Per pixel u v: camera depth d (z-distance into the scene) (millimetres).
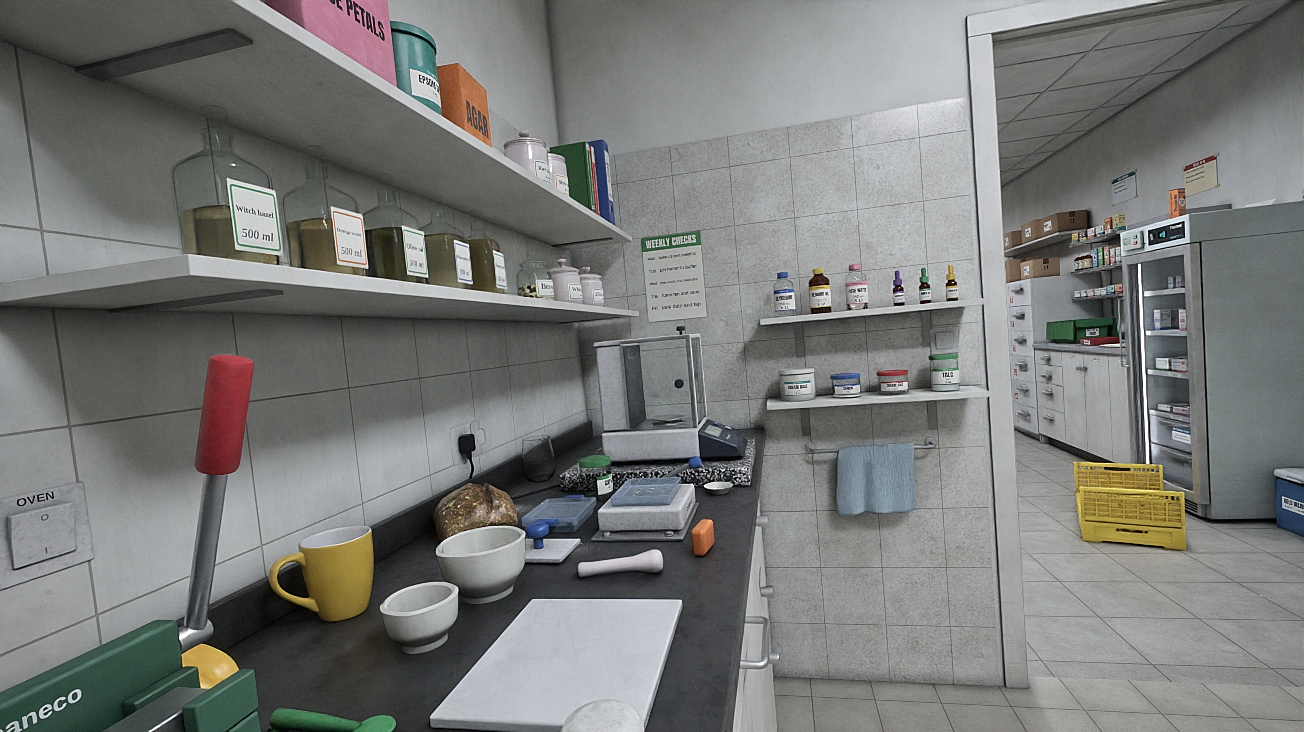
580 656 609
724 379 2039
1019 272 5821
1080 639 2138
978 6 1790
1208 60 3657
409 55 892
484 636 696
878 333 1917
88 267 625
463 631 713
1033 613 2348
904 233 1877
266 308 769
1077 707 1781
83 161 628
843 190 1909
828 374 1961
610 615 695
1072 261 5504
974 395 1707
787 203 1950
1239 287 2994
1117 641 2105
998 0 1777
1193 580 2499
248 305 719
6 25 545
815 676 2044
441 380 1258
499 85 1662
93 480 615
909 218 1871
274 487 830
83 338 616
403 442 1118
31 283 520
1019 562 1866
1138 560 2736
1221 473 3070
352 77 701
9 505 546
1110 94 4185
